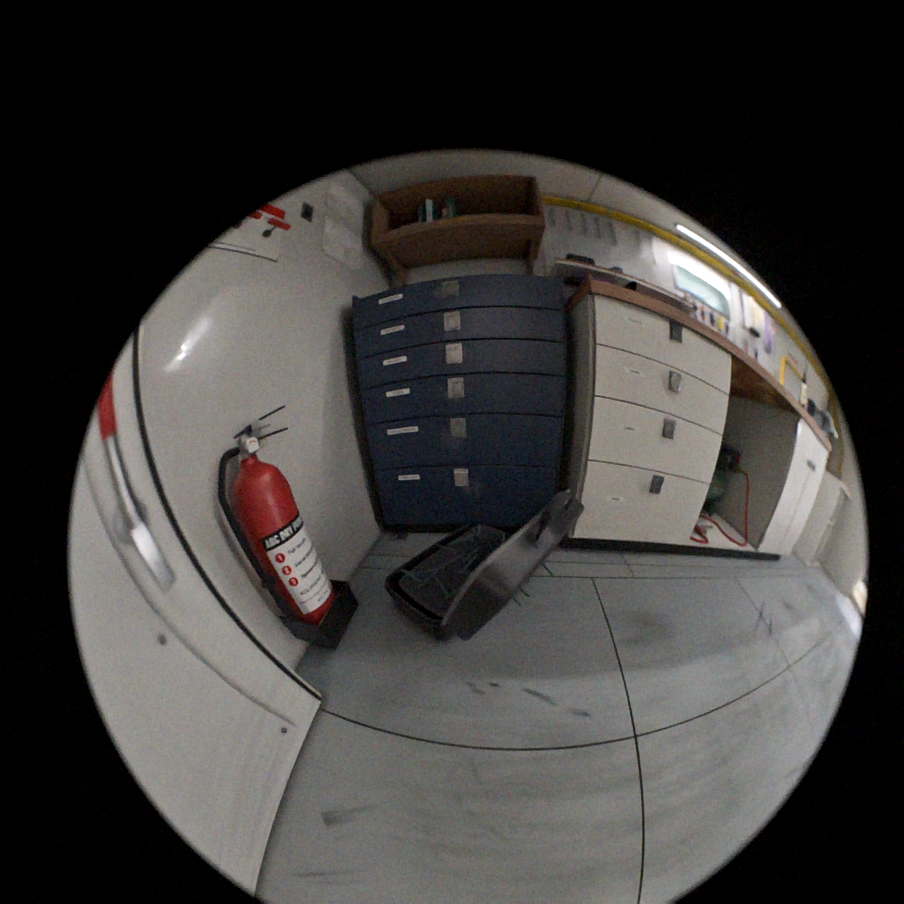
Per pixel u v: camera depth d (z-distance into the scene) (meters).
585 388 0.505
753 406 0.437
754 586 0.549
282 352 0.318
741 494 0.693
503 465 0.740
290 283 0.211
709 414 0.396
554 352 0.493
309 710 0.368
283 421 0.404
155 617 0.096
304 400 0.453
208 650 0.176
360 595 0.709
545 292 0.374
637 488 0.612
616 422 0.511
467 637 0.439
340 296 0.401
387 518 0.913
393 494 0.846
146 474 0.079
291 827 0.159
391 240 0.322
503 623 0.608
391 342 0.515
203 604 0.179
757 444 0.497
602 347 0.393
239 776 0.139
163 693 0.080
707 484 0.533
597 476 0.618
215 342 0.140
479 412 0.641
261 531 0.311
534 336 0.473
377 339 0.506
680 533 0.668
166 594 0.121
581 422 0.580
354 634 0.587
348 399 0.645
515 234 0.322
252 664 0.253
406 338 0.507
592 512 0.690
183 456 0.175
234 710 0.187
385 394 0.624
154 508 0.099
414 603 0.673
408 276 0.593
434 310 0.447
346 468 0.713
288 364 0.353
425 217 0.279
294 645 0.491
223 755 0.132
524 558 0.355
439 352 0.534
